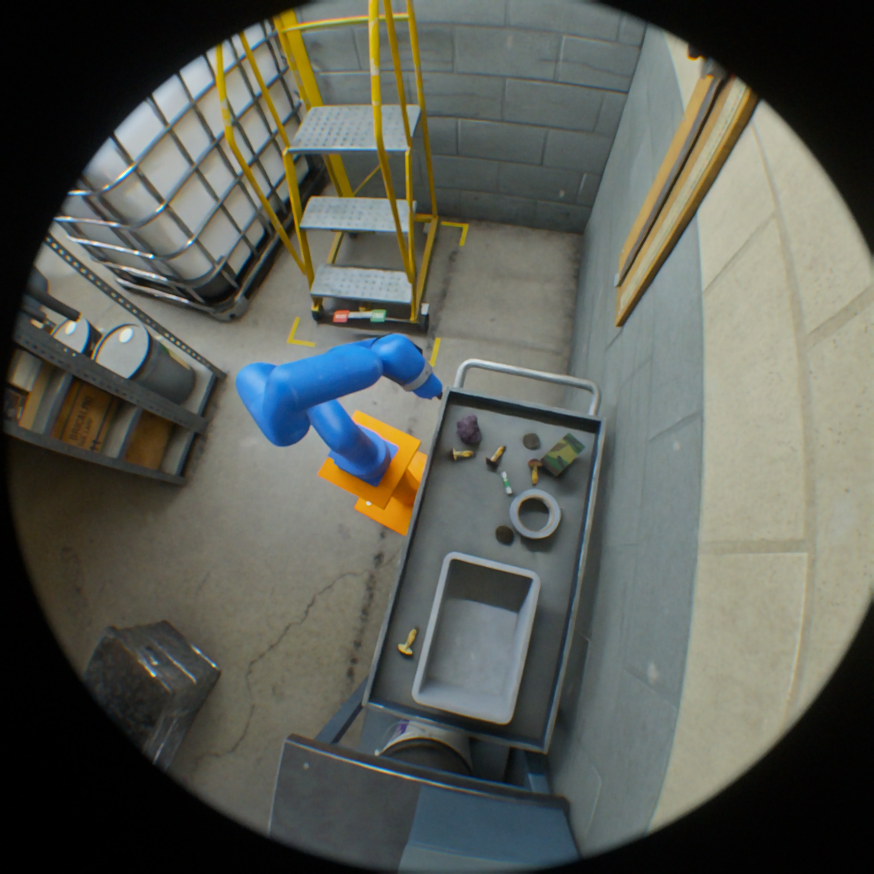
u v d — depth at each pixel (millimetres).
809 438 338
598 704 705
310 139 1429
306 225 1615
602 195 1693
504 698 768
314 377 602
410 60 1403
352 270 1838
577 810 638
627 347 993
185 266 1694
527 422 996
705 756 361
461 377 995
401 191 2101
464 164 1860
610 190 1522
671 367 698
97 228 1536
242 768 1446
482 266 2109
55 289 2282
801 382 360
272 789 1418
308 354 2000
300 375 588
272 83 1609
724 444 488
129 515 1794
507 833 575
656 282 843
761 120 441
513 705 709
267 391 590
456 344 1978
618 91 1361
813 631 277
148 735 1188
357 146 1399
